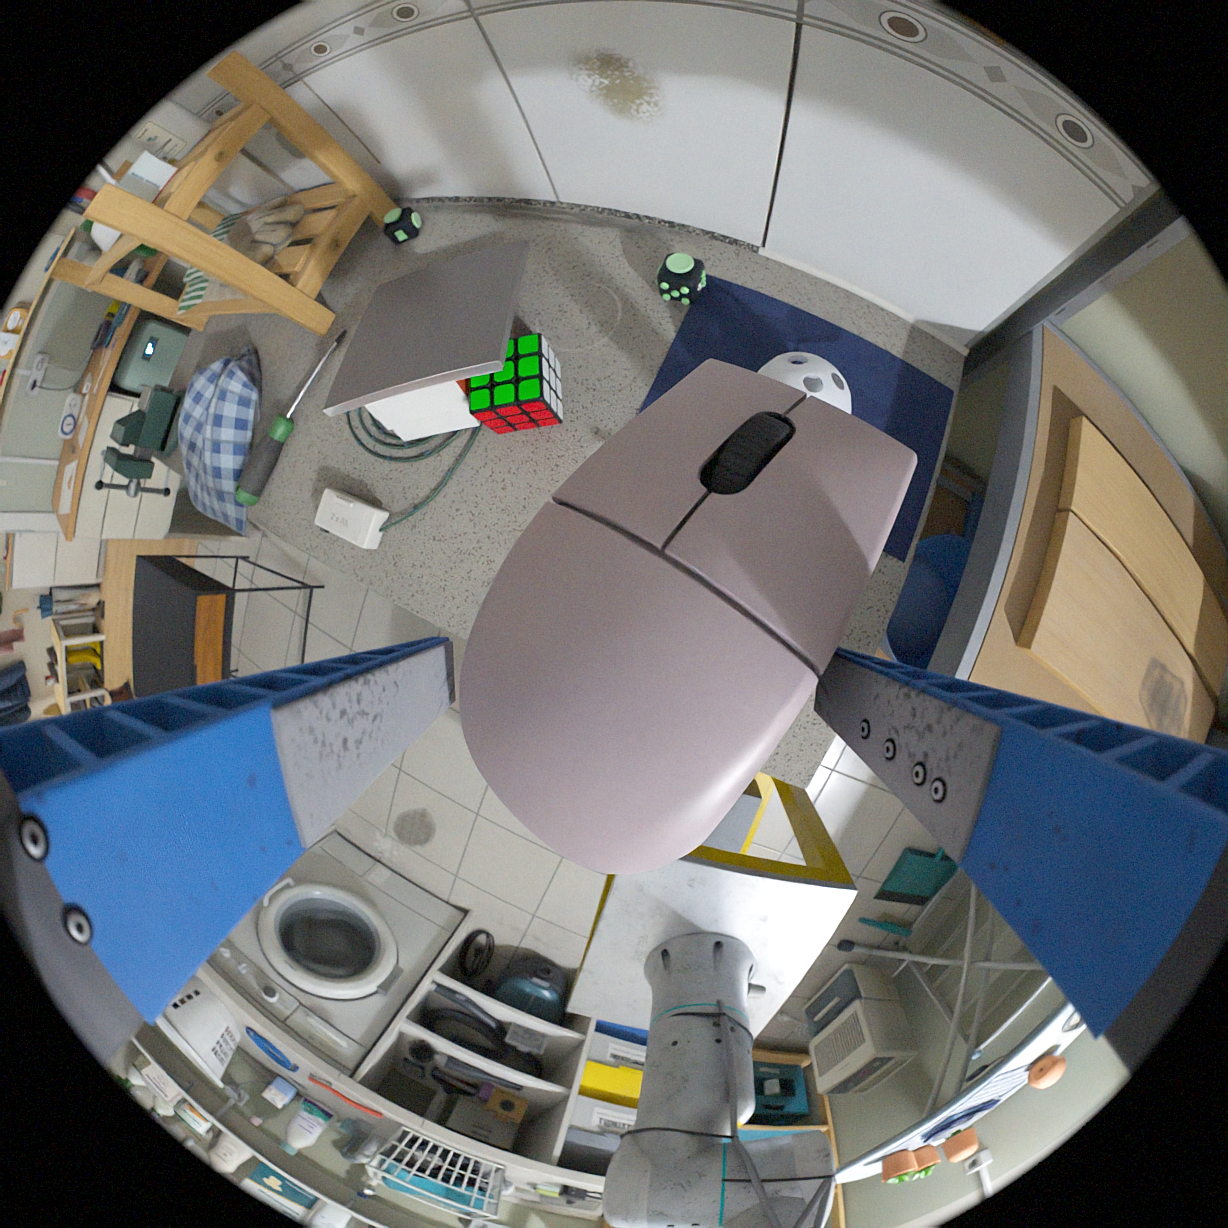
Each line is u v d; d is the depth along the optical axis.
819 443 0.079
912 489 0.318
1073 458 0.221
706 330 0.330
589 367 0.346
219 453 0.366
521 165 0.278
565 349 0.347
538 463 0.357
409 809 1.389
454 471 0.365
